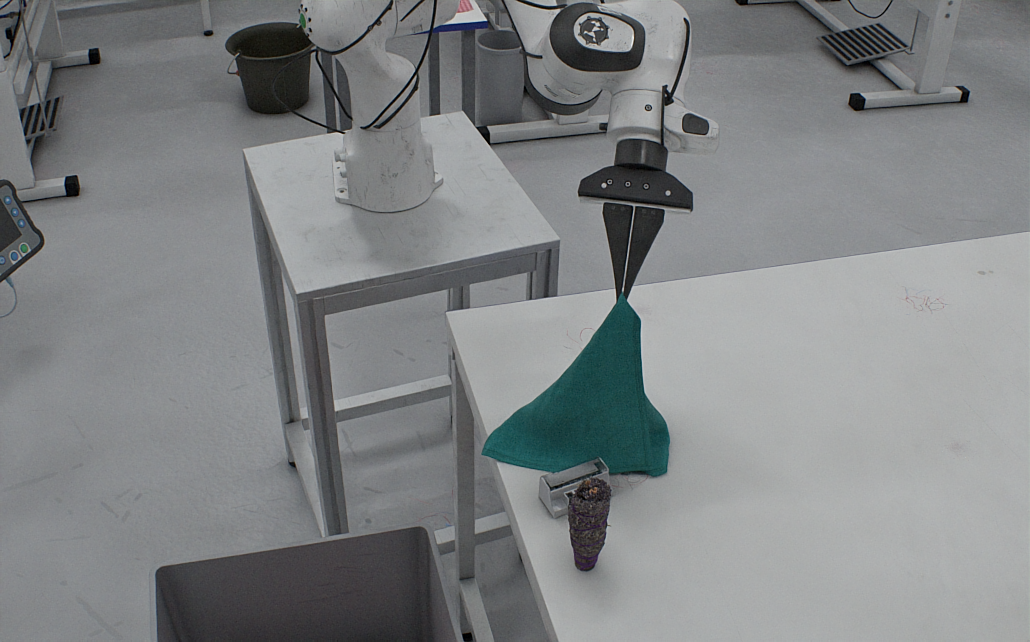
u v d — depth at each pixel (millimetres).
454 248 1701
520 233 1738
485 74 3544
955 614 1177
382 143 1721
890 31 4242
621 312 1231
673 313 1619
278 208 1787
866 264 1732
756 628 1167
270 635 1794
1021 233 1821
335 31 1567
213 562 1662
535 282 1763
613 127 1249
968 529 1280
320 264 1661
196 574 1669
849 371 1518
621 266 1235
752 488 1337
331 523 1913
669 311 1623
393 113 1690
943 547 1257
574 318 1605
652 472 1351
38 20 3537
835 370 1520
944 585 1211
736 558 1247
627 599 1199
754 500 1321
